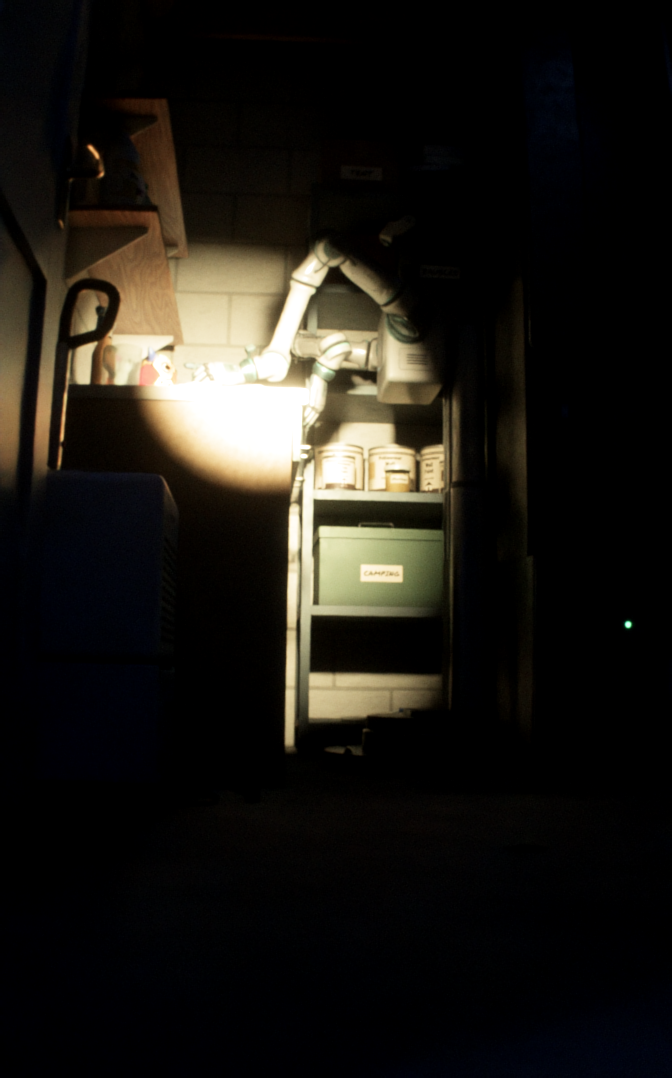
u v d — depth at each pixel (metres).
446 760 2.627
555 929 1.026
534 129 3.315
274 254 3.837
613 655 3.021
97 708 1.635
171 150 2.815
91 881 1.225
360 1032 0.716
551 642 3.023
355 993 0.814
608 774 2.653
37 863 1.317
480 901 1.168
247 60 3.930
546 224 3.274
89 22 1.671
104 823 1.702
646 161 3.557
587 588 3.052
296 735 3.597
